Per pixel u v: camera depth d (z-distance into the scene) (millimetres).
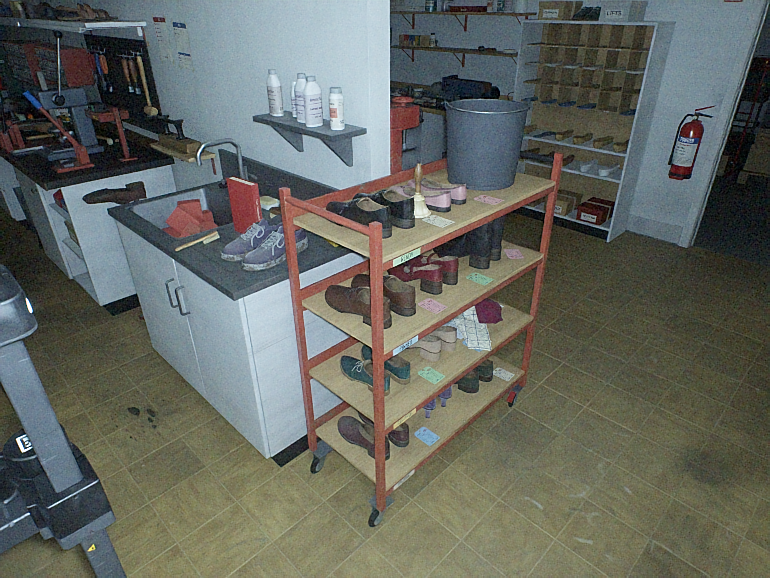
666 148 3815
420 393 1760
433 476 2064
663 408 2402
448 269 1788
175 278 2013
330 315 1644
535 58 4191
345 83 1772
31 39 4216
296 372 1960
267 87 1929
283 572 1720
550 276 3554
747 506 1936
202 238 1927
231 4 2079
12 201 4160
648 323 3033
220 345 1921
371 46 1647
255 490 2009
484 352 1964
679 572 1714
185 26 2390
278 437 2015
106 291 3034
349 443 1957
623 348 2817
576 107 3941
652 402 2439
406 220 1487
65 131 2742
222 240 1968
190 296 1963
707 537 1826
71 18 2678
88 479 761
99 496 770
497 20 4396
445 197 1592
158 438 2250
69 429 2300
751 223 4378
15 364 641
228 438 2248
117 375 2631
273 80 1896
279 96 1924
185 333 2176
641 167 3989
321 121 1803
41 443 699
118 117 2854
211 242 1952
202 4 2229
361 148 1833
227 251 1794
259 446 2017
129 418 2359
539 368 2667
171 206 2430
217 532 1851
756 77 6599
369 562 1749
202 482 2043
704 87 3510
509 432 2273
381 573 1716
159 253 2043
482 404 2143
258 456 2159
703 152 3653
